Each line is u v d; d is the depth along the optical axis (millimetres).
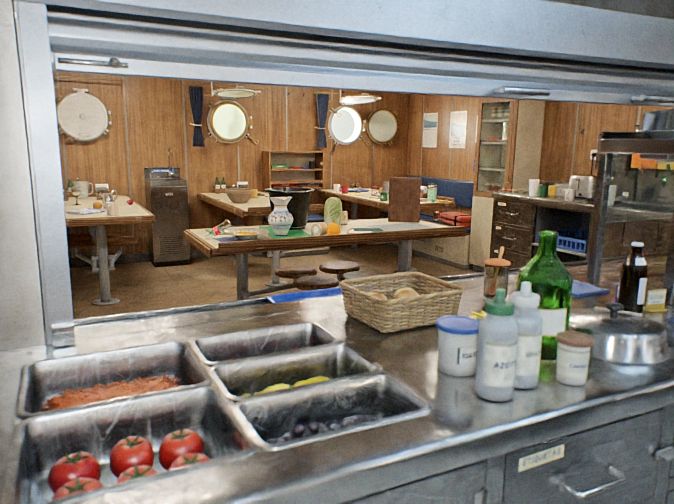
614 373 1144
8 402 986
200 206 6444
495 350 988
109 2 1117
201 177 6391
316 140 6940
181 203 5987
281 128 6712
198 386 1046
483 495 961
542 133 5458
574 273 2009
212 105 6173
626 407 1057
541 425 960
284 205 3537
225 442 957
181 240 6055
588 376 1126
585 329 1239
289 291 5128
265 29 1371
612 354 1202
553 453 1025
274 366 1194
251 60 1359
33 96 1159
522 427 940
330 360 1253
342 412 1075
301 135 6841
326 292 1982
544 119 5434
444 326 1102
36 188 1190
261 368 1181
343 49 1459
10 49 1130
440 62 1592
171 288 5179
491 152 5897
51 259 1226
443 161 6879
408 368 1148
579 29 1674
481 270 5944
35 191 1190
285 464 805
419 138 7293
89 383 1199
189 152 6284
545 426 965
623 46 1767
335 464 806
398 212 4292
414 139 7395
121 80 5746
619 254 4149
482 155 5851
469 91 1633
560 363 1089
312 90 6803
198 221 6464
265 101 6568
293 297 1923
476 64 1649
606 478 1110
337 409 1069
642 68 1980
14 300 1210
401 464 836
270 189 3803
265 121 6610
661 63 1864
